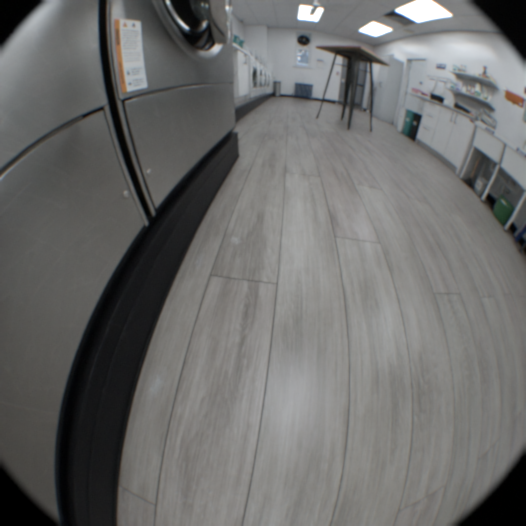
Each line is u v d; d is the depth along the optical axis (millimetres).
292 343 382
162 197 384
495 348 246
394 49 2180
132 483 141
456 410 192
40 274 120
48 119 83
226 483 185
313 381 327
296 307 438
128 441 212
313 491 166
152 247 377
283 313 429
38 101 55
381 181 899
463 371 255
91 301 210
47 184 115
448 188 1041
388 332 379
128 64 158
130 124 230
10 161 53
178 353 362
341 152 1162
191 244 571
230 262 525
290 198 731
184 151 438
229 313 429
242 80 2109
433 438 172
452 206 830
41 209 114
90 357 203
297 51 4017
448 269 494
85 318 195
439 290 440
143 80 209
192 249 557
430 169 1287
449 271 487
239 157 1022
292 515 127
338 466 198
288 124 1699
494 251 562
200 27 323
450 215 748
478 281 442
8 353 54
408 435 204
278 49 4026
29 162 80
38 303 115
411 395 267
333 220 646
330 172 912
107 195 226
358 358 349
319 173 895
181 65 291
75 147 142
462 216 765
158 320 410
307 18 2345
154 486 152
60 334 144
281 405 298
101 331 236
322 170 922
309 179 844
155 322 395
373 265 515
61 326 148
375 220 657
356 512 102
